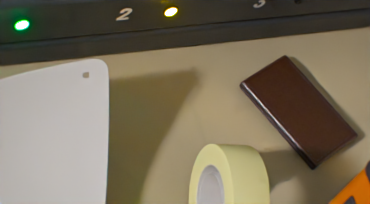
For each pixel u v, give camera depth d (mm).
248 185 522
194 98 608
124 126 582
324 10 641
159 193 568
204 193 555
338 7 643
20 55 568
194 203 561
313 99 629
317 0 627
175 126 593
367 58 670
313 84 644
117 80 596
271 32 642
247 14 613
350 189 491
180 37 610
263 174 528
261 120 616
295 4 622
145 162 575
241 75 628
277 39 653
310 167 609
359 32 680
